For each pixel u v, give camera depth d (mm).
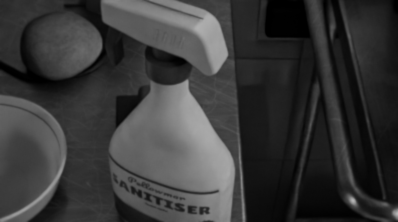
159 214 628
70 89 799
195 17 481
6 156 723
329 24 1087
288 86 1320
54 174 686
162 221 635
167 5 487
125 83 806
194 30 474
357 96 857
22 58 800
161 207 618
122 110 757
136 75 814
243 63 1274
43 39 779
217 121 769
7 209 682
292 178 1405
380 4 987
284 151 1471
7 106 713
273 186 1565
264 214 1650
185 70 513
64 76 788
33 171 707
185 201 598
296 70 1288
